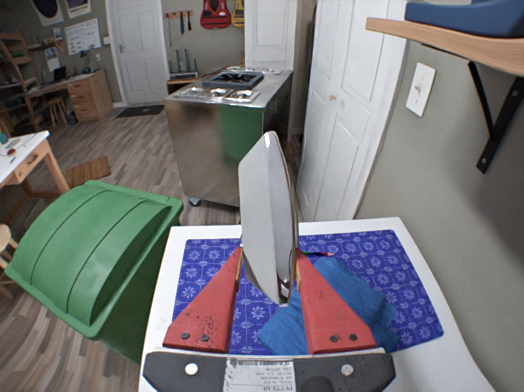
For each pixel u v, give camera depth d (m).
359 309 0.372
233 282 0.155
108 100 3.587
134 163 2.392
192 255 0.478
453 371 0.275
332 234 0.527
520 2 0.115
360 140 0.859
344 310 0.129
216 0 2.896
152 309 0.386
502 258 0.275
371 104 0.758
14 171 1.082
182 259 0.469
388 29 0.230
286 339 0.330
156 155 2.517
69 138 2.942
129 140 2.811
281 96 1.629
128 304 0.584
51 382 0.795
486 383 0.258
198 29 3.207
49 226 0.611
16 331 0.945
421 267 0.454
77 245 0.574
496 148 0.289
